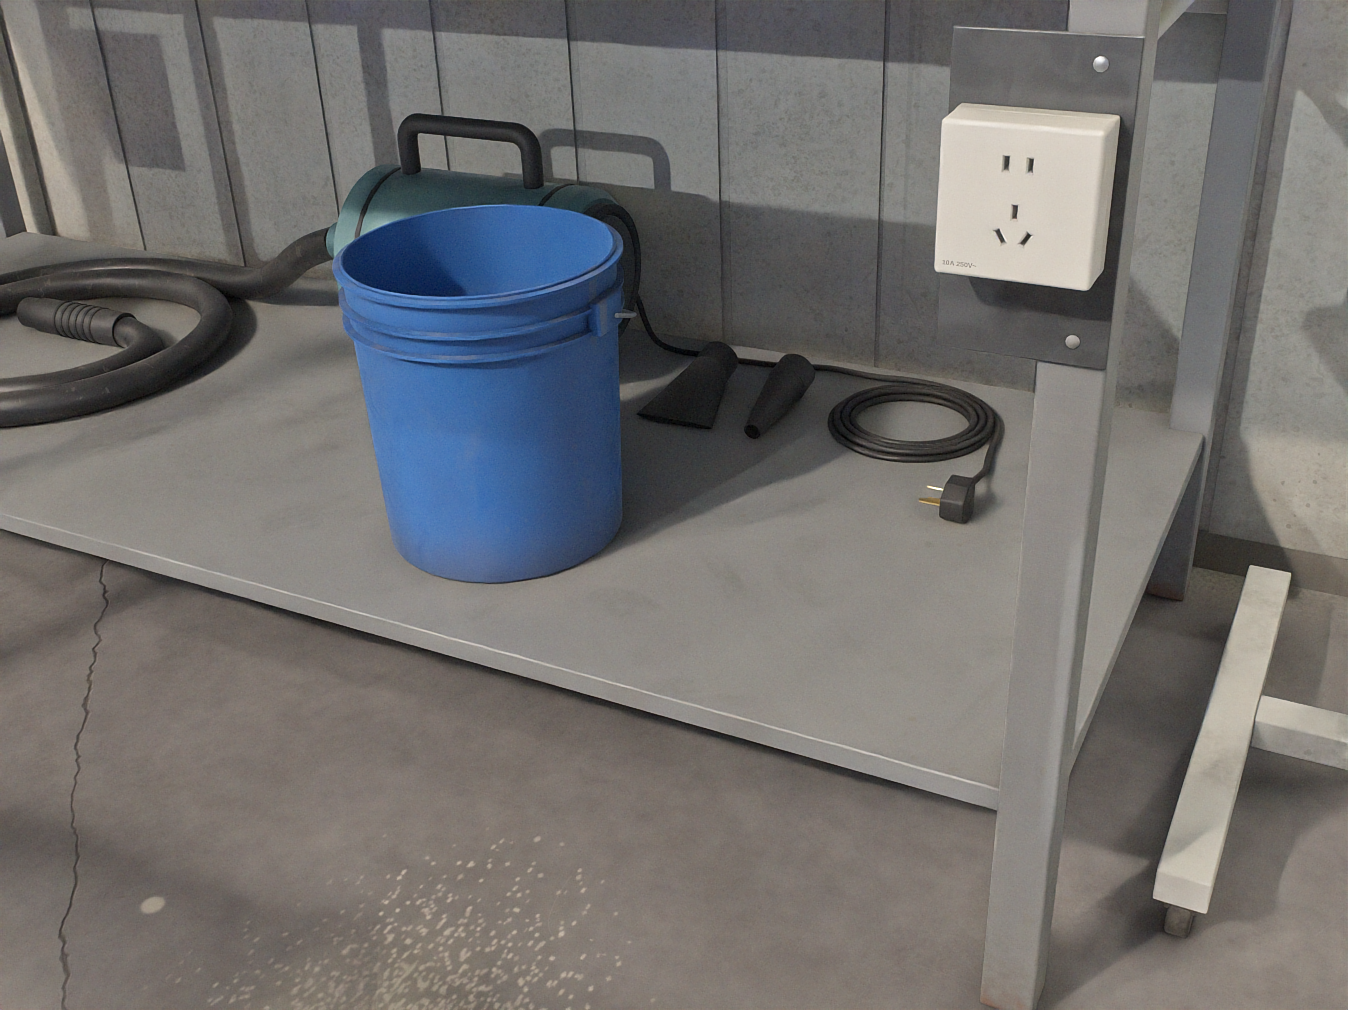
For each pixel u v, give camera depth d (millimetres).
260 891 1241
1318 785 1303
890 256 1628
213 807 1339
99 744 1428
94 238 2217
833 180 1619
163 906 1231
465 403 1186
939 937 1165
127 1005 1138
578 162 1765
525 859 1262
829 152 1606
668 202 1728
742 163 1660
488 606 1248
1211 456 1565
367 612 1248
